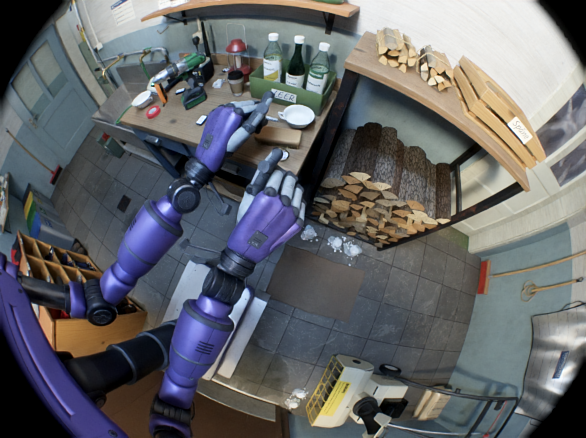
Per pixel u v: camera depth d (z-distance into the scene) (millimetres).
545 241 702
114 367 214
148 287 1147
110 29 441
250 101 474
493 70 322
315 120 689
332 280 1324
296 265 1335
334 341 1186
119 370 222
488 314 1097
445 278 1409
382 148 776
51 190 1152
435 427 688
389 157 746
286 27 546
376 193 794
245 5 461
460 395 553
